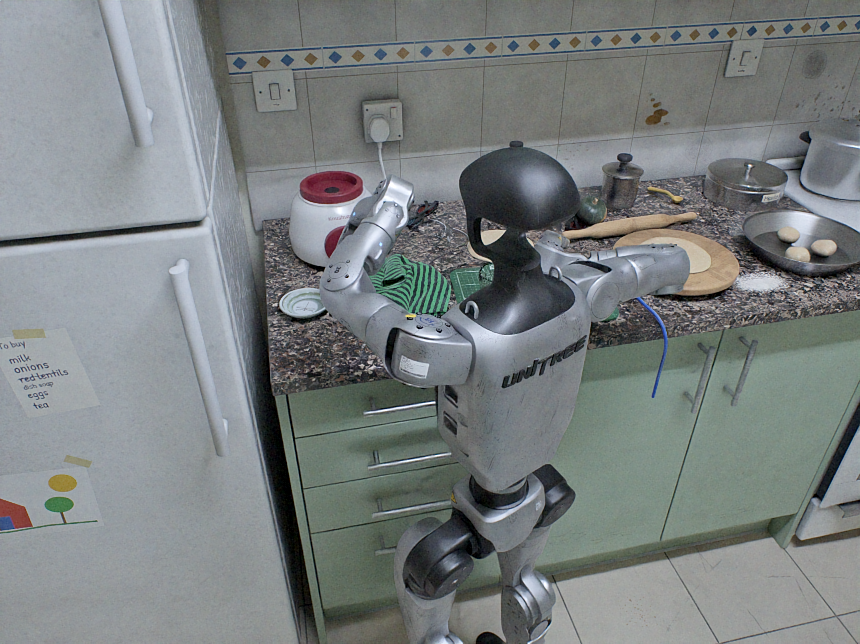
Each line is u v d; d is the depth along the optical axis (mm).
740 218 1606
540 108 1616
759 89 1715
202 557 1286
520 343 828
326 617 1710
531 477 1103
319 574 1502
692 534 1863
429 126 1581
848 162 1607
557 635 1682
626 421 1436
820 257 1446
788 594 1769
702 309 1293
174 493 1178
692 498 1651
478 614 1730
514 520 1056
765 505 1740
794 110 1772
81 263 907
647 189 1745
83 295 934
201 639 1430
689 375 1397
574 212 767
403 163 1619
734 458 1595
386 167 1615
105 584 1270
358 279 932
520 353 832
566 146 1687
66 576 1236
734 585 1792
